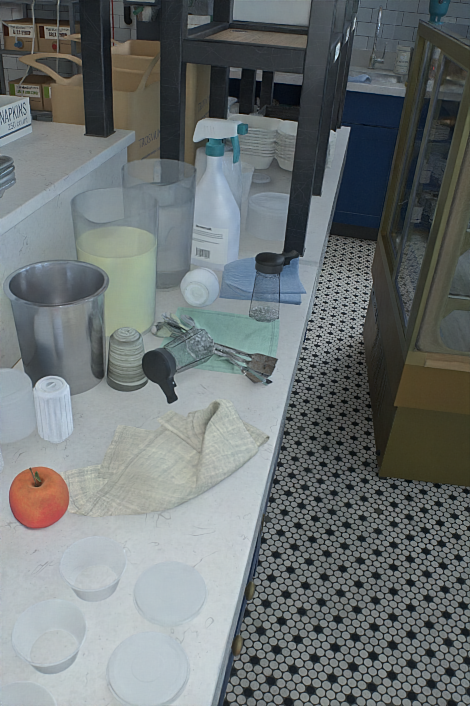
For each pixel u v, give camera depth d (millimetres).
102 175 1058
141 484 671
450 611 1615
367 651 1508
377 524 1859
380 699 1406
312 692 1414
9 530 625
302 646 1511
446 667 1480
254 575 1674
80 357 784
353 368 2559
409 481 2021
